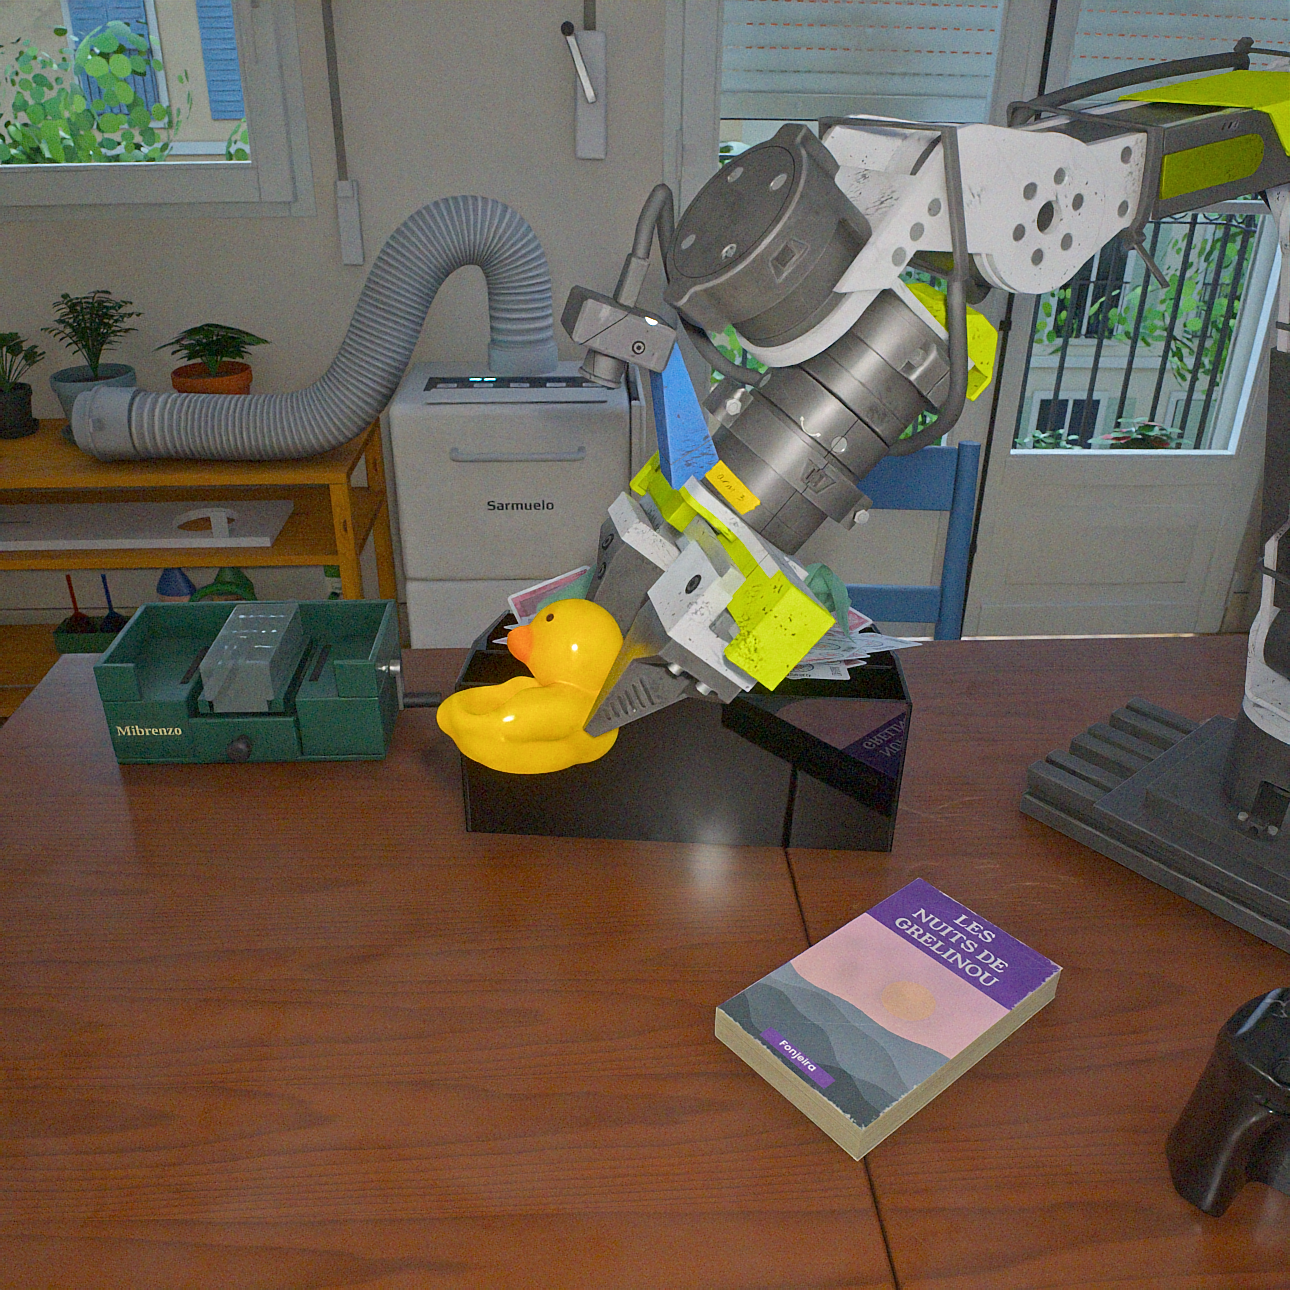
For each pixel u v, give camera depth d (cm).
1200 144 41.4
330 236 219.6
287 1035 62.7
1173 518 254.0
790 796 76.3
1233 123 41.7
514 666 79.9
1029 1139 57.0
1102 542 255.9
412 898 73.2
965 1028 60.7
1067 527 253.7
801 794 76.2
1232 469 248.5
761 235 35.9
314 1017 63.9
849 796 76.0
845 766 74.9
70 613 253.5
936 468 128.9
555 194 218.3
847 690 79.1
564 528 200.9
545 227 221.1
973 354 42.2
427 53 205.2
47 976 66.3
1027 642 106.3
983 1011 61.8
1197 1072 60.9
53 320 223.9
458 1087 59.7
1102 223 41.4
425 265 195.2
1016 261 39.8
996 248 39.1
